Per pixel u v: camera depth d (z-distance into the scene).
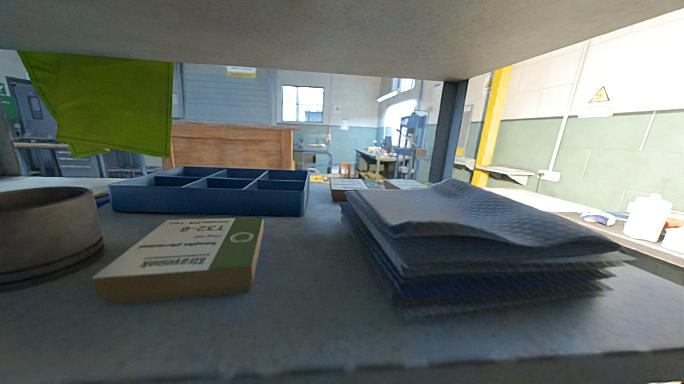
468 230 0.154
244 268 0.163
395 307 0.159
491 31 0.268
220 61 0.439
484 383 0.131
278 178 0.488
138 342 0.128
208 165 1.211
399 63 0.401
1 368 0.112
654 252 0.951
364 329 0.144
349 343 0.134
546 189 1.957
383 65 0.417
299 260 0.217
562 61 1.856
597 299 0.182
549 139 1.942
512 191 1.932
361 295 0.174
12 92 4.718
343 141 6.767
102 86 0.459
